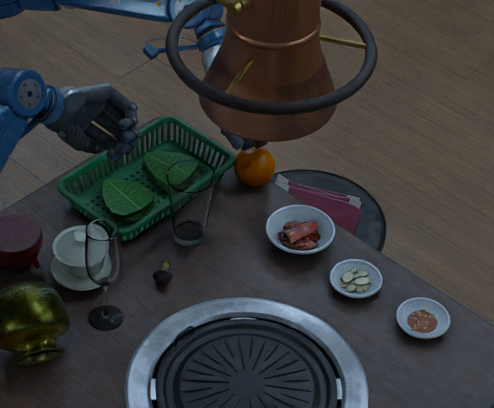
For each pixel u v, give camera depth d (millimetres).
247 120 1611
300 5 1525
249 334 2190
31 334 2041
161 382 2102
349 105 3790
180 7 2383
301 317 2218
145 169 2465
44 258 2292
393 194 3521
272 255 2326
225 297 2246
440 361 2166
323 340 2183
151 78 3837
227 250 2330
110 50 3924
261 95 1594
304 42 1566
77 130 2198
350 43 1625
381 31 4067
